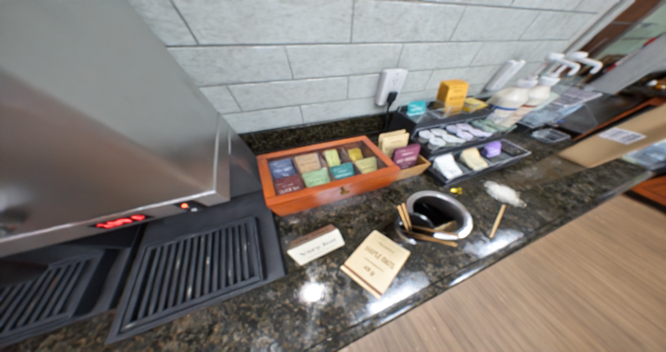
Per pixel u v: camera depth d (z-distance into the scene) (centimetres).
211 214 36.5
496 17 42.1
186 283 27.0
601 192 46.2
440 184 46.0
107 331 23.9
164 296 24.5
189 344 23.2
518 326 85.1
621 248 116.0
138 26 17.6
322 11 29.7
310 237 31.2
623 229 126.6
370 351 77.3
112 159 11.0
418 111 49.9
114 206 14.8
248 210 37.4
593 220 131.6
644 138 43.4
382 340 80.0
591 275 103.1
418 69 47.9
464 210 40.3
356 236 35.1
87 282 25.4
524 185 47.2
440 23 38.6
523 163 54.4
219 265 29.0
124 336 22.8
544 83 50.8
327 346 23.8
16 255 29.7
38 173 10.1
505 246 34.5
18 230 13.5
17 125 7.9
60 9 10.2
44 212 12.8
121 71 12.7
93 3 12.9
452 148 46.4
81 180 11.5
